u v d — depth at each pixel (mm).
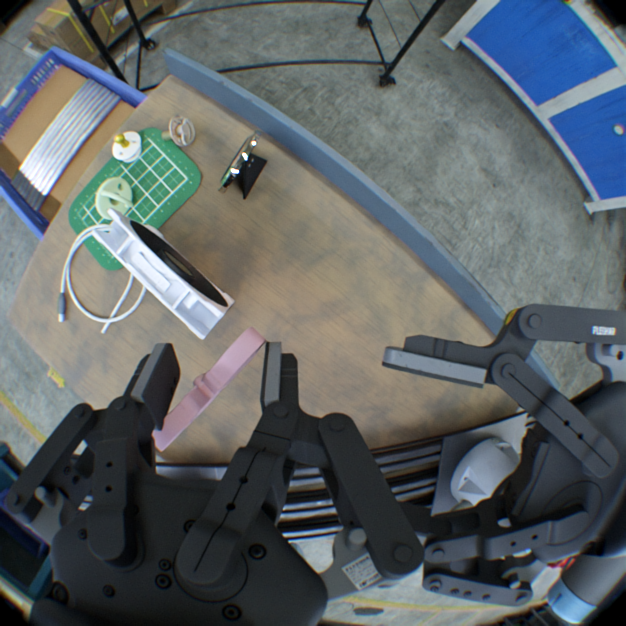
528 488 84
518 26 920
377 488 79
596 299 1734
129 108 599
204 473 365
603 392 79
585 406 81
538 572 77
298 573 58
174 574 54
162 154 357
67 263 342
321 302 407
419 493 425
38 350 349
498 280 1547
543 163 1560
